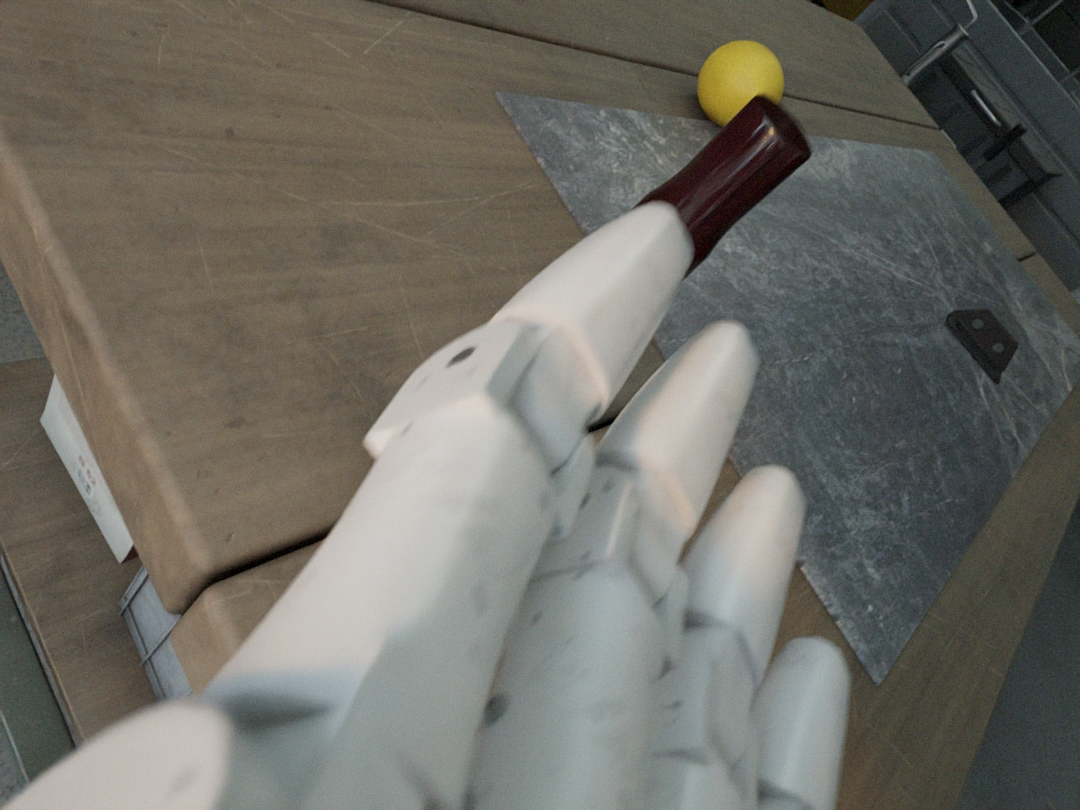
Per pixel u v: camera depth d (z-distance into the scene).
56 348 0.197
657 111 0.470
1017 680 2.109
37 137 0.199
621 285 0.073
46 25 0.219
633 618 0.062
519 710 0.054
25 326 0.981
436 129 0.312
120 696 0.631
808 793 0.084
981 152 2.222
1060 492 0.559
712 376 0.089
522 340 0.060
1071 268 2.467
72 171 0.200
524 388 0.060
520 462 0.053
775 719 0.090
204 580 0.173
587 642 0.058
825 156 0.640
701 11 0.644
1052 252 2.490
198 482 0.177
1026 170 2.155
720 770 0.069
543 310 0.067
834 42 0.929
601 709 0.054
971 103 2.205
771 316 0.412
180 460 0.177
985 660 0.361
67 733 0.613
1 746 0.759
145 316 0.191
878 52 1.088
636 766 0.055
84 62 0.221
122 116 0.219
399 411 0.059
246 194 0.232
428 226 0.277
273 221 0.233
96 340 0.181
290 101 0.266
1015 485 0.510
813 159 0.614
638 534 0.071
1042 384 0.680
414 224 0.273
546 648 0.058
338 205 0.254
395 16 0.339
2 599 0.633
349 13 0.317
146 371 0.184
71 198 0.196
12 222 0.197
